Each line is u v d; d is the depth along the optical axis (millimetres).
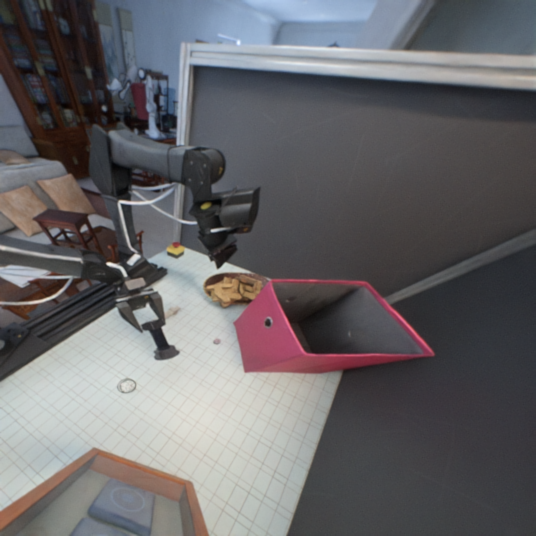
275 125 462
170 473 418
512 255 418
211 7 3720
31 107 2677
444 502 243
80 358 571
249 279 744
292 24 4972
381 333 421
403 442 327
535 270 358
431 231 474
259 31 4801
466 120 338
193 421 484
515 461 223
